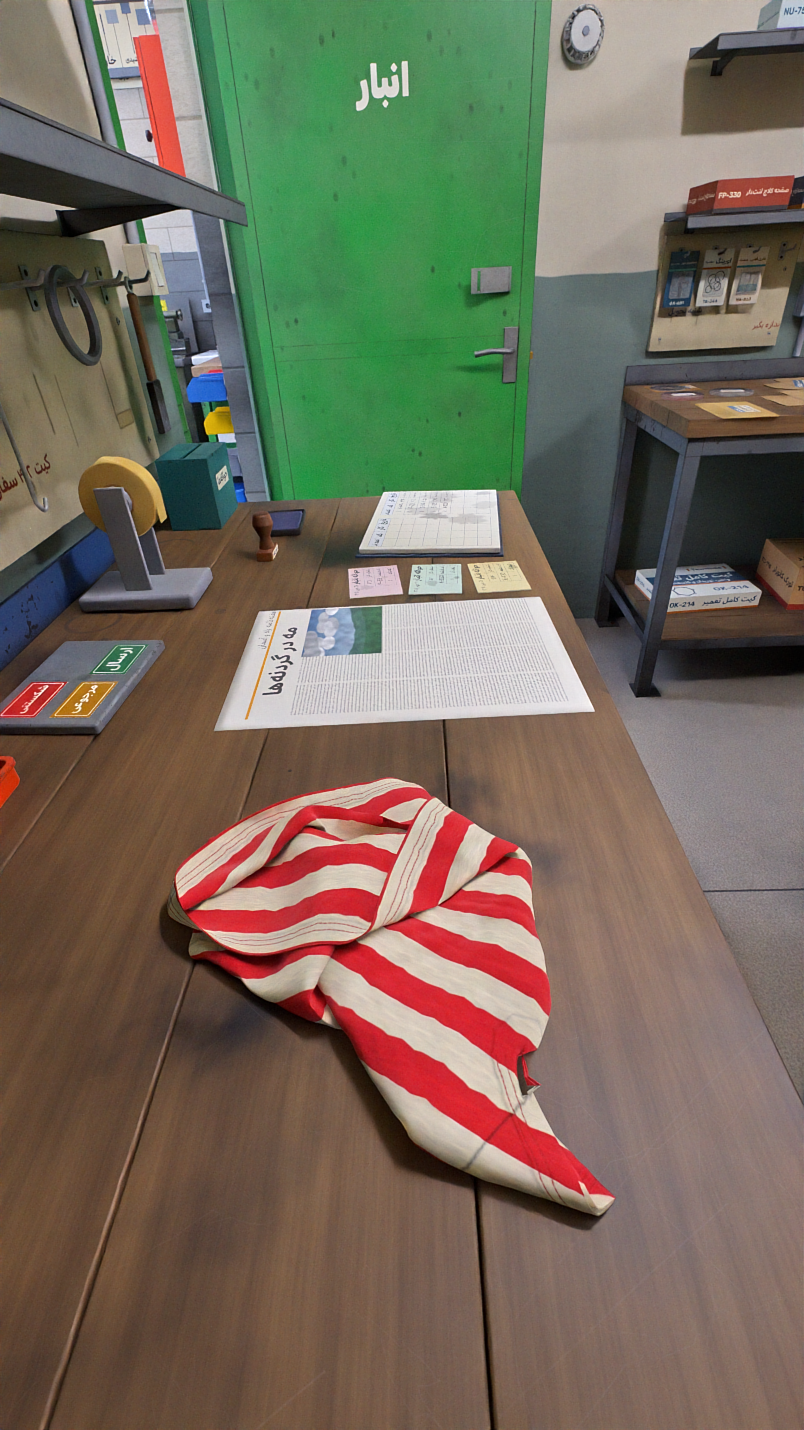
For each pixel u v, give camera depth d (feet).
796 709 6.748
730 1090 1.032
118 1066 1.110
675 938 1.268
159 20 5.268
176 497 3.435
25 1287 0.868
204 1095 1.064
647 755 6.234
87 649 2.333
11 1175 0.980
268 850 1.425
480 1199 0.928
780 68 5.575
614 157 5.932
